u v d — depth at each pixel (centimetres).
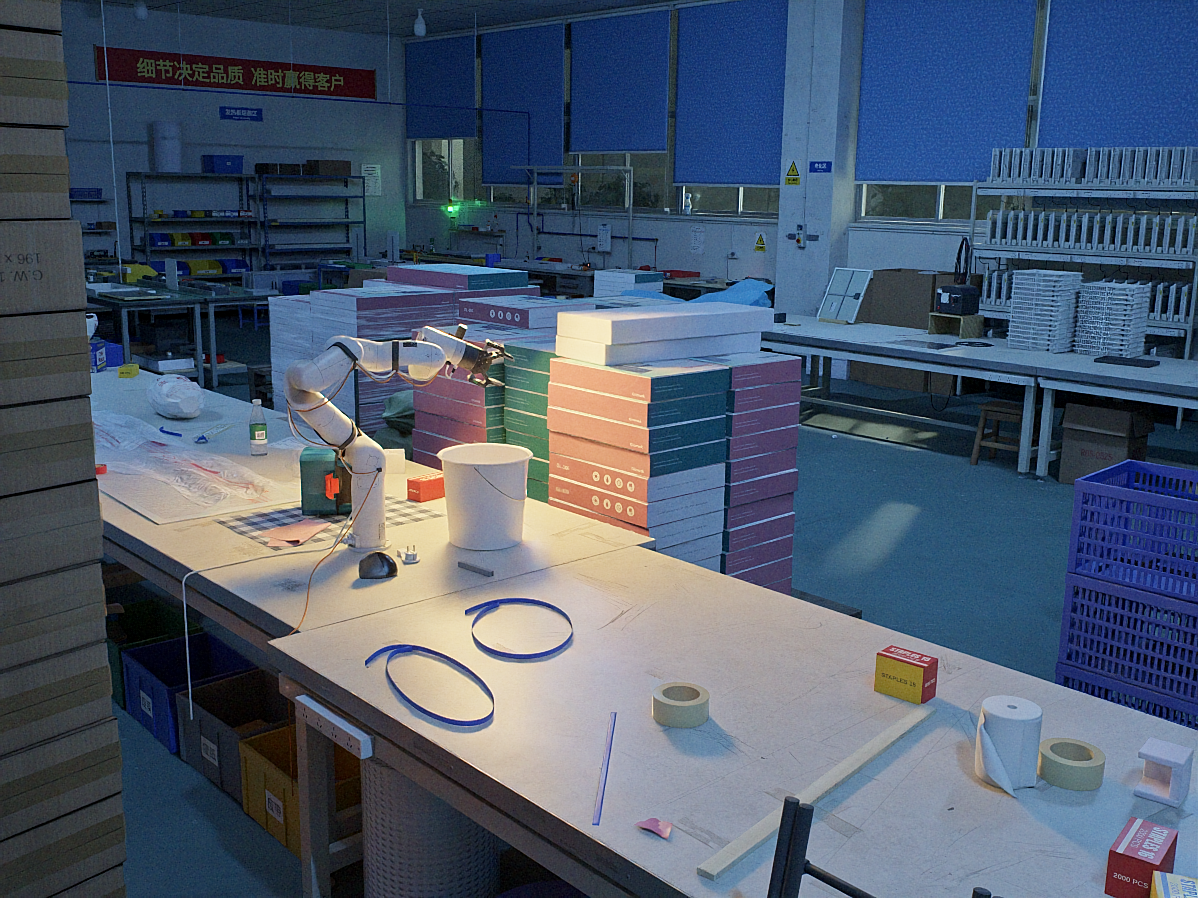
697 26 1269.6
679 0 1290.6
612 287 1095.1
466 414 482.4
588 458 419.7
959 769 220.9
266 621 295.4
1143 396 685.2
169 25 1459.1
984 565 576.2
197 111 1500.1
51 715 168.5
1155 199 946.0
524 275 785.0
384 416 664.0
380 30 1598.3
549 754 223.9
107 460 444.2
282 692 277.0
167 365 993.1
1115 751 229.1
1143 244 912.0
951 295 861.0
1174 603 351.3
